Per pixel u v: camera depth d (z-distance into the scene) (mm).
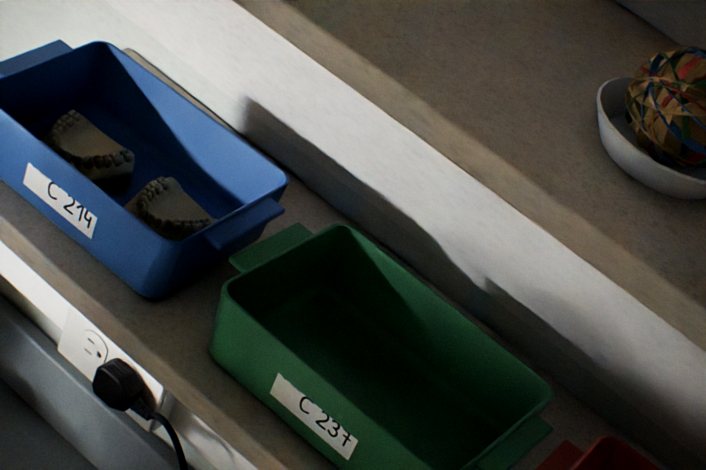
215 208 1009
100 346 1197
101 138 1002
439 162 999
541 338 1000
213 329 886
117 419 1278
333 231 954
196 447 1214
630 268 667
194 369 888
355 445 842
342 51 722
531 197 686
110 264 921
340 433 846
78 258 928
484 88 735
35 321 1332
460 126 699
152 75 1013
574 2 852
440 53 747
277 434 870
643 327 948
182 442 1266
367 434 832
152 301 921
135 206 952
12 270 1276
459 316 927
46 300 1262
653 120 702
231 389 886
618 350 966
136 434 1271
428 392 940
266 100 1072
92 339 1200
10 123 922
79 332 1209
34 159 923
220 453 1194
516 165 689
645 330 948
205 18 1080
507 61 766
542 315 993
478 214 995
